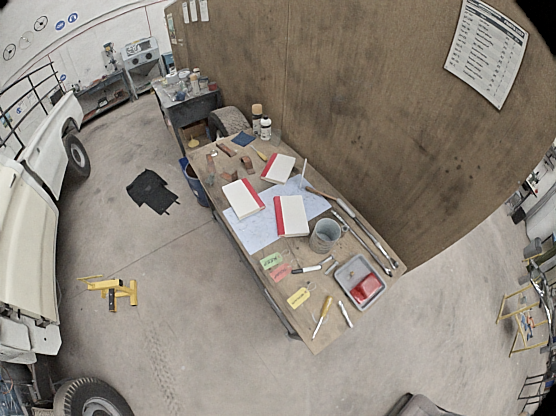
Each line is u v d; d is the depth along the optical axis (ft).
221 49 4.365
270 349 4.275
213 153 4.073
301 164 3.858
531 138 0.465
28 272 2.214
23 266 2.107
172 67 12.454
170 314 4.691
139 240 5.873
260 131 4.339
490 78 0.608
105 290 4.281
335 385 3.662
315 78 2.611
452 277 4.886
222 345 4.320
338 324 2.309
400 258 2.854
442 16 0.601
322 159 3.584
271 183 3.585
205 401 3.474
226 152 3.989
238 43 3.606
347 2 1.293
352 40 1.678
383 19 1.156
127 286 5.034
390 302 4.731
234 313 4.772
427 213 2.079
